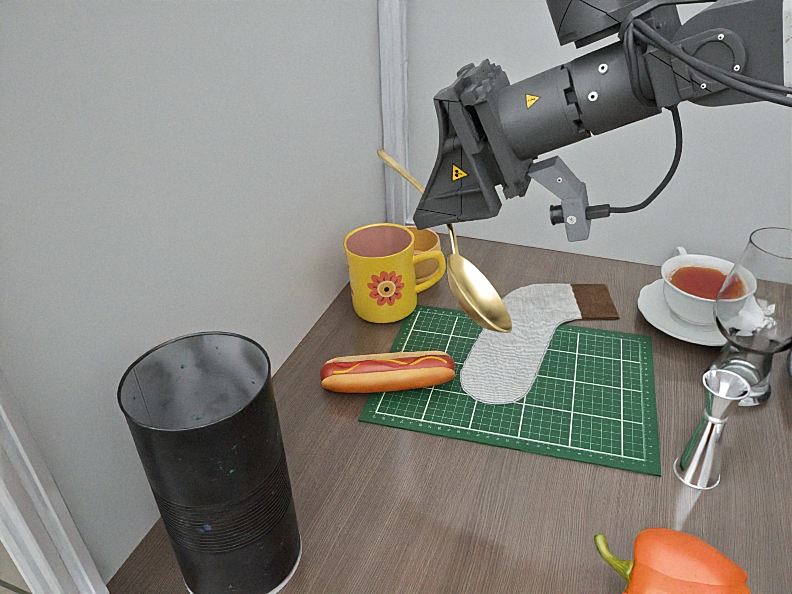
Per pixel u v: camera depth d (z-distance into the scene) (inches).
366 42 32.32
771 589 20.20
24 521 15.85
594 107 17.58
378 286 30.82
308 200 29.47
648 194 34.17
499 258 37.32
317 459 25.13
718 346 30.15
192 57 20.37
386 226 32.61
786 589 20.19
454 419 26.57
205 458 16.42
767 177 31.65
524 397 27.54
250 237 25.41
